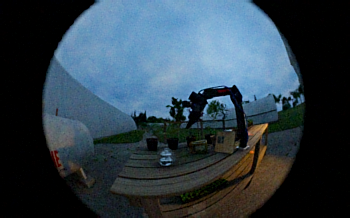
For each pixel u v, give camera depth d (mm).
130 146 2730
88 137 550
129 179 164
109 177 577
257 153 382
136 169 248
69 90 820
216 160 312
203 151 455
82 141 400
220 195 270
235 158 261
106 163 946
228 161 260
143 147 632
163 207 231
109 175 626
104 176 533
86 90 2278
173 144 593
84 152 366
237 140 561
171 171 264
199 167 279
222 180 450
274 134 1037
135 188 126
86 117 1759
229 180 431
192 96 428
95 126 2300
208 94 414
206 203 230
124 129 6566
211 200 248
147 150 567
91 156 486
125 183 134
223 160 288
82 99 1685
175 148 595
